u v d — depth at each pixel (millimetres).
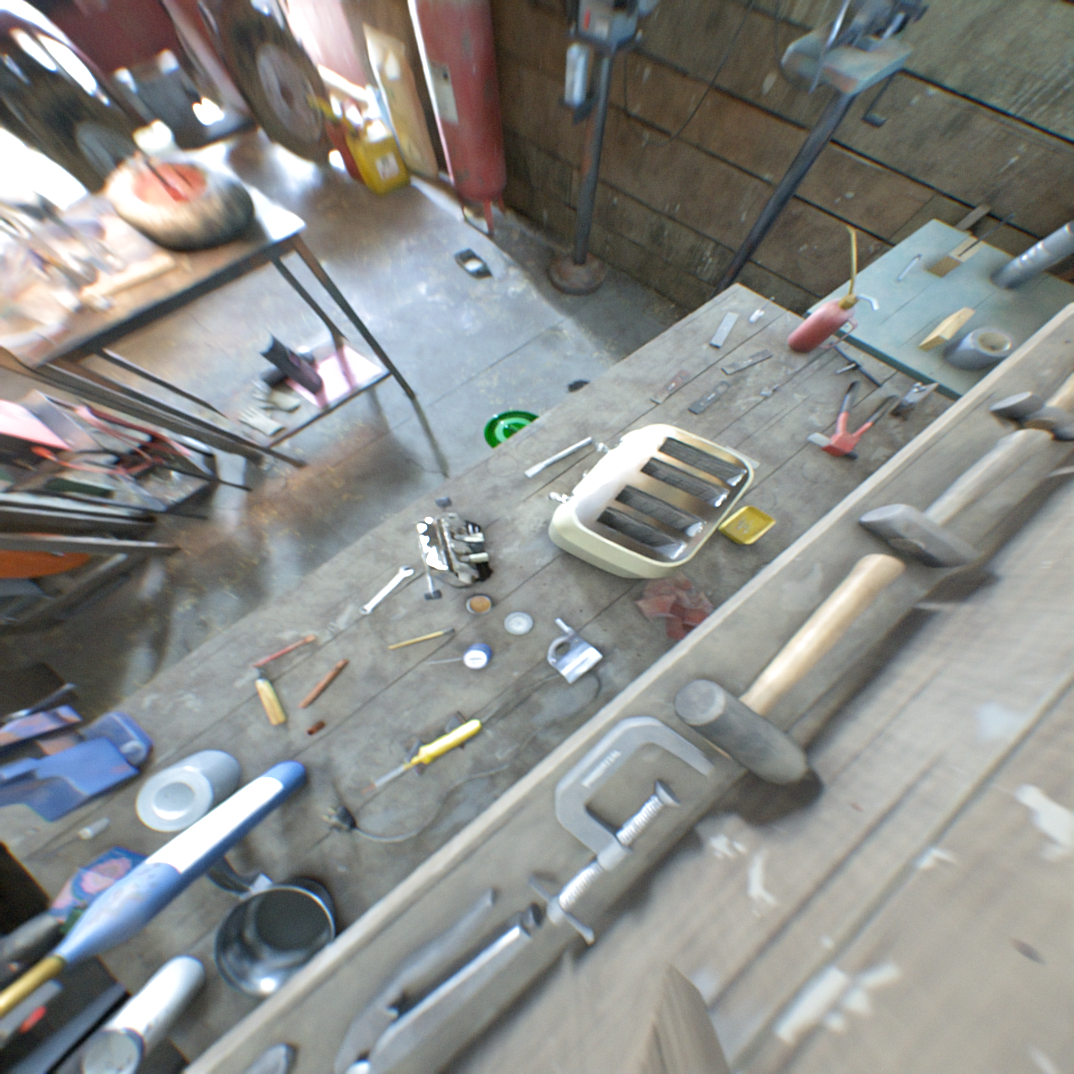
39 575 1249
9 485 926
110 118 1479
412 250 1913
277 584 1483
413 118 1755
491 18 1241
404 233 1941
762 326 739
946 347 725
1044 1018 121
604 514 489
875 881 177
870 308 752
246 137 2109
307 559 1509
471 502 643
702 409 686
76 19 1368
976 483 310
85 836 499
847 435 649
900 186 1031
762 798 253
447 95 1366
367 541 624
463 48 1240
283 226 859
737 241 1415
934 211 1032
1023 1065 116
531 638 587
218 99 1971
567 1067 194
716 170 1265
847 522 330
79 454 974
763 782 263
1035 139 841
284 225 860
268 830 520
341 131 1795
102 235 848
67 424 1071
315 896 471
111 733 537
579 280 1782
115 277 819
